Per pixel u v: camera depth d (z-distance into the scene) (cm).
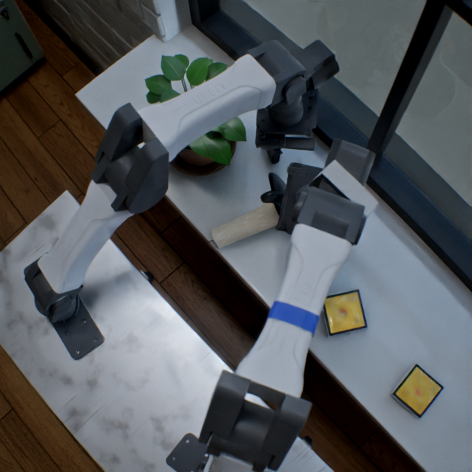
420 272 100.4
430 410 93.3
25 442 168.5
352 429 167.9
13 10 167.8
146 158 65.2
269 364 51.5
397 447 165.6
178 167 105.6
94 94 112.5
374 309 98.8
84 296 97.3
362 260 101.3
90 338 94.2
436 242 98.3
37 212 190.8
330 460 165.3
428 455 91.0
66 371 93.6
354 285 100.1
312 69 78.4
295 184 76.7
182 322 95.6
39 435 169.2
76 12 159.9
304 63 78.8
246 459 54.9
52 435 169.2
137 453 89.5
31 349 94.8
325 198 60.8
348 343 97.2
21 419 170.8
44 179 194.2
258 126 92.0
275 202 90.7
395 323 97.9
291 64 72.9
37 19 215.3
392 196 100.9
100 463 89.0
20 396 172.9
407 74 71.1
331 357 96.6
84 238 76.4
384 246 101.9
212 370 93.2
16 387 173.8
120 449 89.7
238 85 70.5
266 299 99.9
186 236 186.9
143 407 91.7
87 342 94.0
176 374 93.2
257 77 71.4
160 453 89.4
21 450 167.7
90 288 97.7
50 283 81.8
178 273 183.4
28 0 207.2
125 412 91.5
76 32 182.6
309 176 76.8
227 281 182.3
